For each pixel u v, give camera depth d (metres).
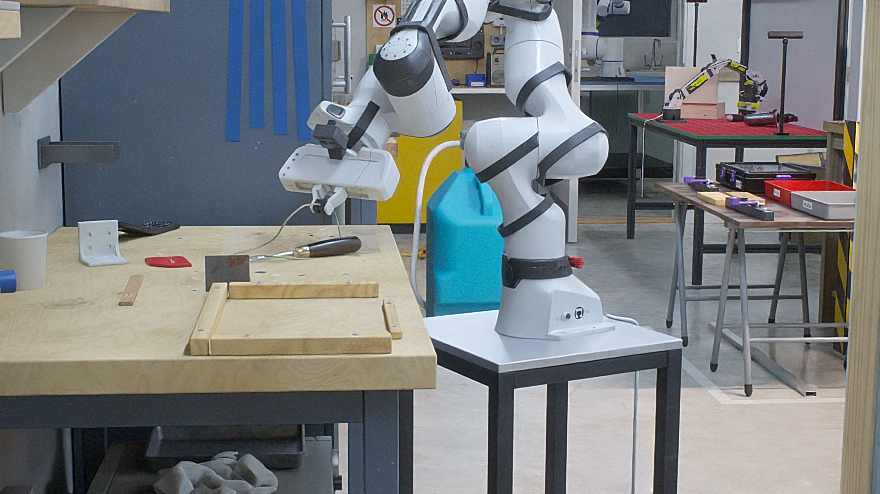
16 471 2.149
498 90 8.415
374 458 1.598
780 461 4.101
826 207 4.716
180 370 1.521
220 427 2.479
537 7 2.546
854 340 3.466
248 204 2.580
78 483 2.636
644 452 4.181
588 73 11.194
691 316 6.166
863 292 3.406
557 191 8.670
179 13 2.515
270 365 1.529
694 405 4.707
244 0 2.521
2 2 0.973
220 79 2.540
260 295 1.852
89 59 2.514
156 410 1.572
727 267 4.962
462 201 5.617
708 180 5.495
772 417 4.566
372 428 1.592
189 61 2.530
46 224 2.404
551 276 2.473
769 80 7.889
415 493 3.801
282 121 2.561
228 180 2.570
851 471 3.491
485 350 2.381
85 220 2.559
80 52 2.069
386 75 2.209
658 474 2.512
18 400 1.556
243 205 2.580
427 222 5.771
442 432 4.376
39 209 2.344
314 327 1.680
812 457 4.140
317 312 1.768
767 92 7.928
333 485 2.354
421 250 7.656
